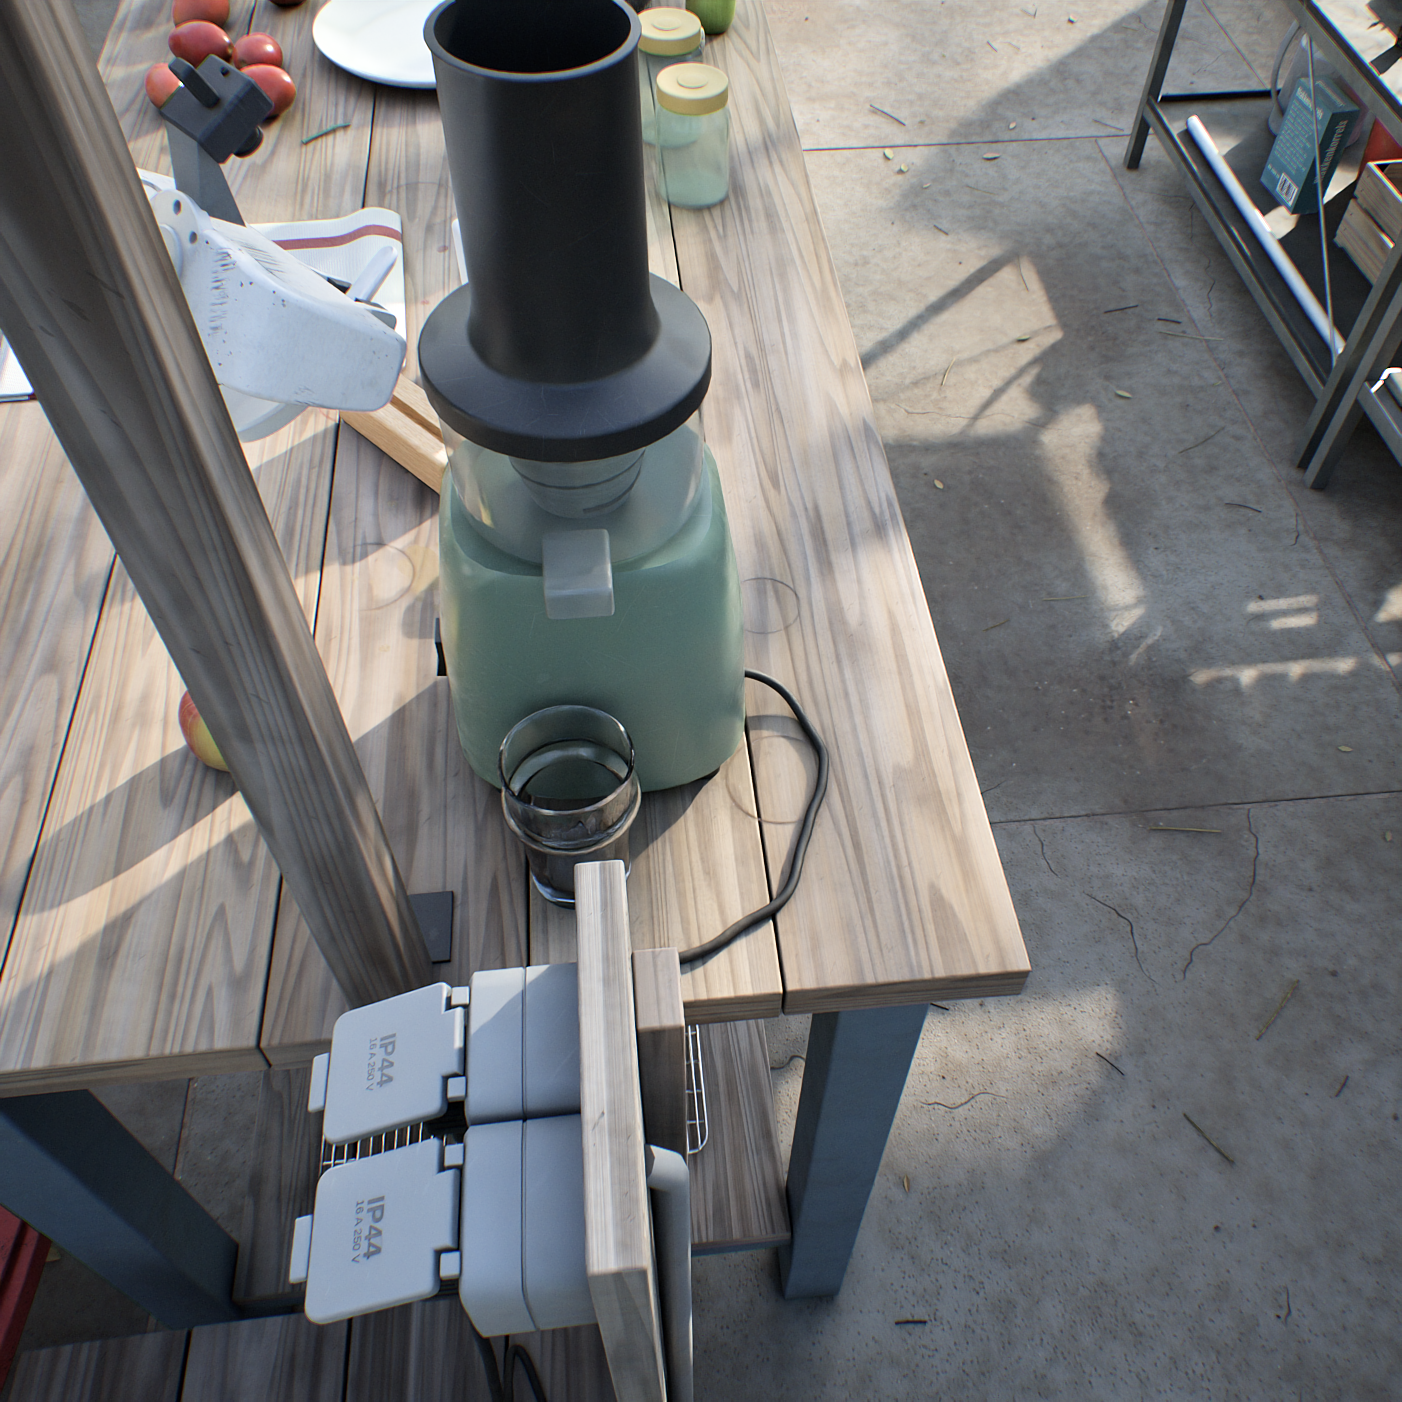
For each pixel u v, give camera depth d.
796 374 1.128
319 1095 0.580
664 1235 0.635
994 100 3.253
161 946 0.767
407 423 1.011
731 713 0.806
